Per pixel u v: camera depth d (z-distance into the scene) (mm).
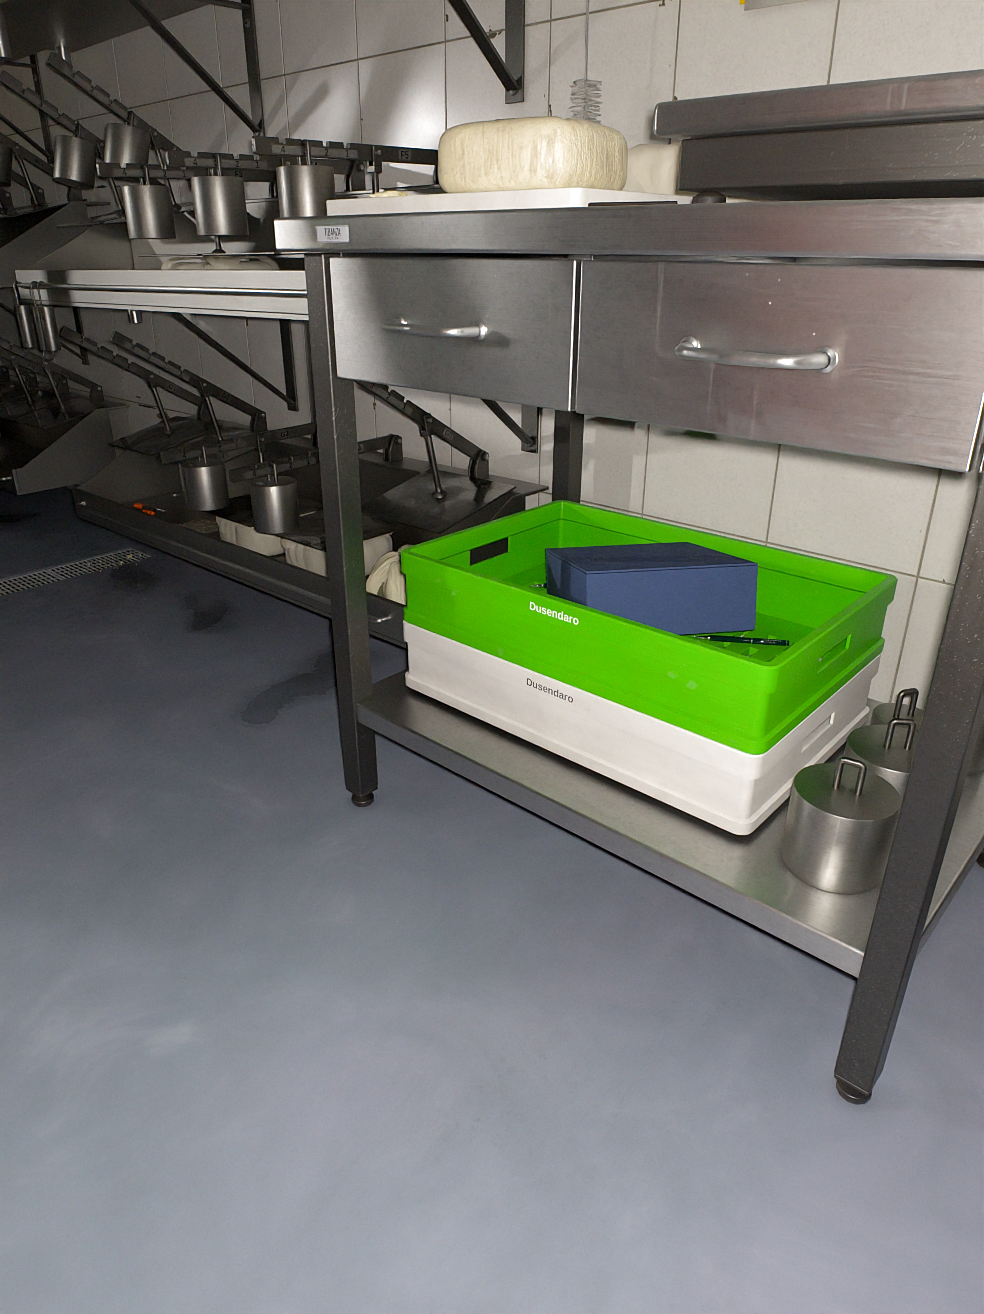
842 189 783
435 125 1638
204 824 1400
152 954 1141
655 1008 1062
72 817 1415
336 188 1866
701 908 1224
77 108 2459
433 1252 800
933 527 1265
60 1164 875
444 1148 895
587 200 859
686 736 1040
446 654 1294
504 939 1169
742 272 740
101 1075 972
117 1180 860
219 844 1353
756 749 986
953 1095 949
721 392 787
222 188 1519
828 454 1336
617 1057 997
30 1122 917
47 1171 868
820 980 1102
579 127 941
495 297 925
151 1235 811
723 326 766
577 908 1224
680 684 1032
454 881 1276
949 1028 1032
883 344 682
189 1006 1063
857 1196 847
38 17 1915
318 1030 1031
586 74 1336
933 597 1297
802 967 1122
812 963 1129
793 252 680
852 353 700
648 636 1034
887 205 625
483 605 1217
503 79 1476
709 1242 808
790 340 731
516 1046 1011
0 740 1635
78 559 2584
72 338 2098
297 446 2112
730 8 1226
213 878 1280
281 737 1649
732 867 996
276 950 1149
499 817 1420
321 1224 823
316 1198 846
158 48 2126
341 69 1751
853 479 1322
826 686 1103
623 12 1331
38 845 1348
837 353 708
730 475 1458
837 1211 833
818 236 664
